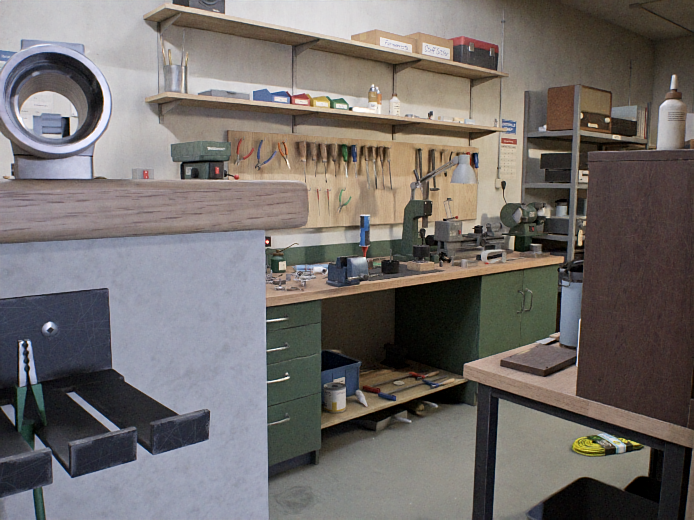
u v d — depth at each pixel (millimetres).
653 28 5404
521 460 2712
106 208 277
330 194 3369
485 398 1534
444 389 3535
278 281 2640
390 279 2817
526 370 1499
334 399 2845
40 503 228
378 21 3500
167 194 295
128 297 313
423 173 3840
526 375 1477
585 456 2747
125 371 316
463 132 4089
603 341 1272
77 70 287
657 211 1166
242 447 368
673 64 5759
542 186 4449
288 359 2481
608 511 1678
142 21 2617
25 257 279
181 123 2784
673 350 1161
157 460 332
